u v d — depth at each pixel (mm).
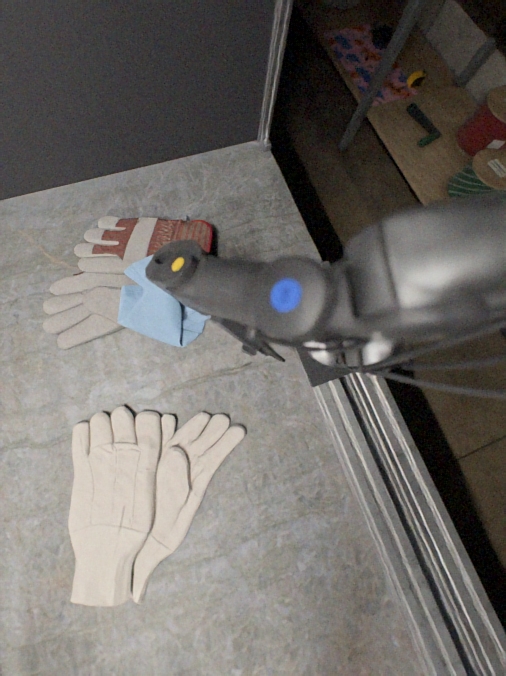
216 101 453
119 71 368
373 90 1192
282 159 1486
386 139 1244
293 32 1789
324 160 1497
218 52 386
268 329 183
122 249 434
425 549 363
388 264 133
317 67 1705
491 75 1277
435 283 120
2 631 327
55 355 421
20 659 321
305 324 163
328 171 1476
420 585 325
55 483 373
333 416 376
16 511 362
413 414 1135
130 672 322
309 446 400
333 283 160
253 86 450
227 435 388
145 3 314
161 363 425
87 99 387
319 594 351
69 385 410
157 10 323
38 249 470
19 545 352
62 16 301
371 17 1491
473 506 1047
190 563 354
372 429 403
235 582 351
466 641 337
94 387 411
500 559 1002
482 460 1096
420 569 330
